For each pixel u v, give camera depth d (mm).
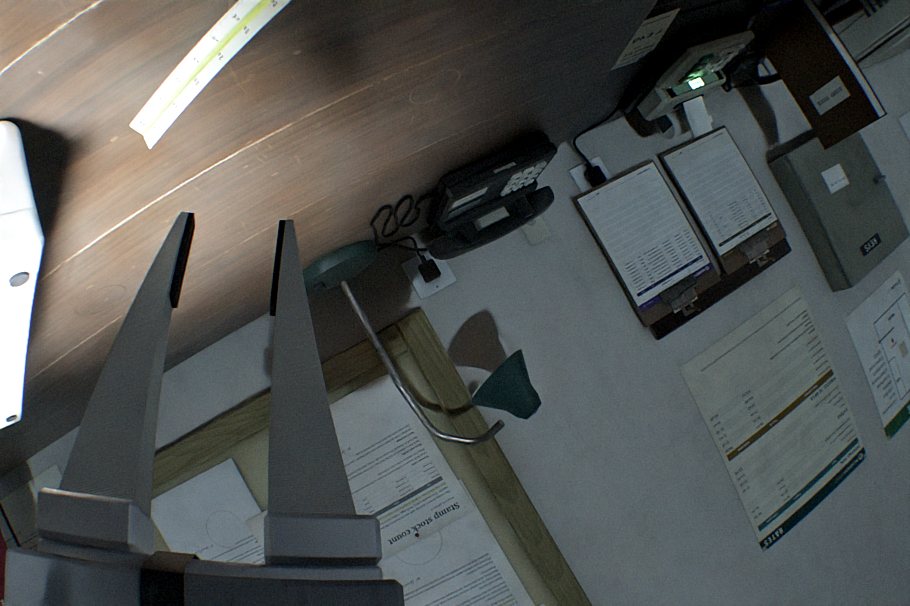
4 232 217
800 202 1243
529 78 652
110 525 101
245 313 998
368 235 968
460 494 1105
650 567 1151
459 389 1109
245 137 446
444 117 645
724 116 1297
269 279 887
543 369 1173
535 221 1185
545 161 916
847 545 1215
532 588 1105
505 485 1099
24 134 259
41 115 257
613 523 1154
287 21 330
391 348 1105
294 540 115
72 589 81
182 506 1034
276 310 151
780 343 1242
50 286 450
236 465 1066
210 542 1033
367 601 101
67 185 338
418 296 1160
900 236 1236
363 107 516
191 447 1037
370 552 119
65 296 490
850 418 1249
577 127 1142
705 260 1216
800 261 1277
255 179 533
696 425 1198
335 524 120
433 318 1159
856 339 1275
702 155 1246
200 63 308
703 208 1230
